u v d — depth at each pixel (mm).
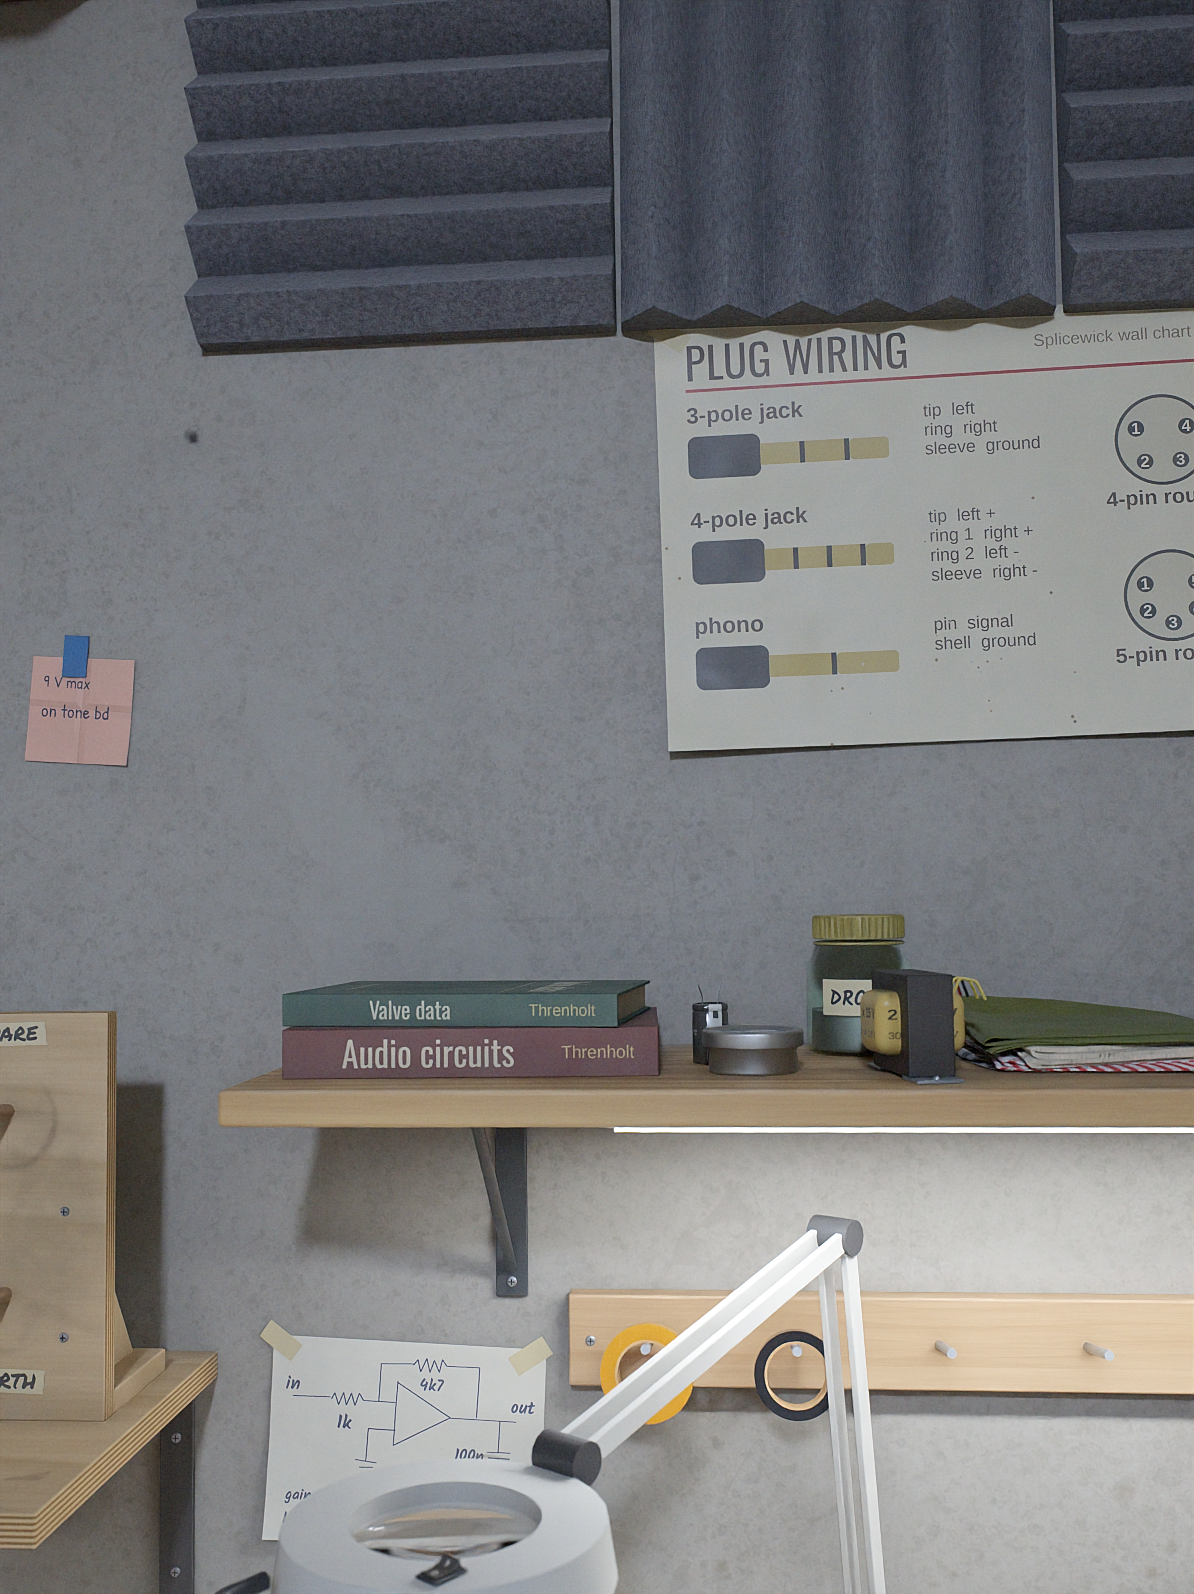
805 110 1041
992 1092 790
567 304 1059
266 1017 1075
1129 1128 849
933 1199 1028
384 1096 817
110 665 1099
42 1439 891
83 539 1108
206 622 1096
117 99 1127
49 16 1136
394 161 1068
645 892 1057
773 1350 972
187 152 1120
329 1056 871
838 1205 1033
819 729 1047
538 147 1057
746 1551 1024
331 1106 819
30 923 1094
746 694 1053
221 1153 1071
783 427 1067
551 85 1063
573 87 1064
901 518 1055
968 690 1043
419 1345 1050
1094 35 1024
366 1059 870
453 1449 1043
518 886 1065
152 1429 941
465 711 1076
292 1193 1065
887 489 1058
